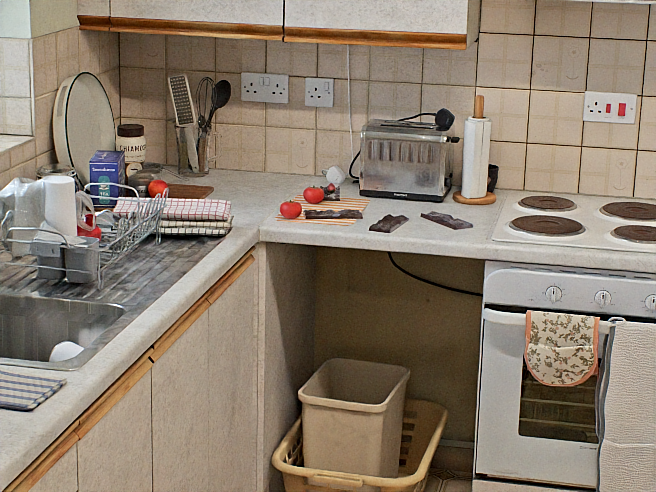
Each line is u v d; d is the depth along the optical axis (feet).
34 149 11.790
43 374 8.131
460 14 11.792
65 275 9.923
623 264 10.980
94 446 8.276
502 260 11.196
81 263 9.755
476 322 13.566
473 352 13.655
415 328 13.720
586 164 12.901
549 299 11.174
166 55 13.504
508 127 12.969
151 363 9.186
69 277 9.813
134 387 8.913
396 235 11.393
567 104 12.793
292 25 12.132
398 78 13.070
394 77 13.076
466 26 11.808
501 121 12.968
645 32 12.472
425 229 11.605
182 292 9.745
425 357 13.775
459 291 13.435
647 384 11.060
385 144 12.483
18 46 11.604
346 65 13.145
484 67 12.868
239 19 12.221
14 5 11.540
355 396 13.327
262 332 11.870
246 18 12.204
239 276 11.282
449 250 11.259
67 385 7.970
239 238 11.185
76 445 8.004
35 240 9.764
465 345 13.654
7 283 9.896
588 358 11.024
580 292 11.139
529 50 12.737
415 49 12.962
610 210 12.107
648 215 11.961
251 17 12.192
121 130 12.556
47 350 9.668
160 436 9.539
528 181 13.062
